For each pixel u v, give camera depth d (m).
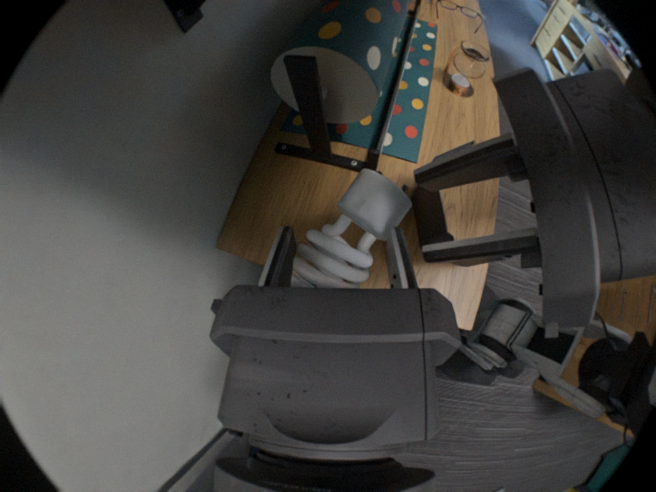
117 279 0.184
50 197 0.091
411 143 0.354
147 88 0.144
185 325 0.328
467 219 0.332
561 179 0.055
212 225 0.340
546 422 0.920
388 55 0.235
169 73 0.159
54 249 0.103
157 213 0.223
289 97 0.282
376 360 0.083
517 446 0.924
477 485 0.901
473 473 0.934
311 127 0.280
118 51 0.093
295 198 0.361
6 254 0.055
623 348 0.178
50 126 0.070
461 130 0.355
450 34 0.402
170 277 0.273
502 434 0.969
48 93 0.055
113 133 0.133
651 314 0.308
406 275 0.121
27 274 0.077
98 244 0.152
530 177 0.065
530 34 1.453
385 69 0.238
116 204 0.164
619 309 0.535
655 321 0.273
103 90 0.102
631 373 0.120
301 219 0.355
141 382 0.231
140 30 0.098
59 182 0.096
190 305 0.333
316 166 0.366
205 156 0.272
